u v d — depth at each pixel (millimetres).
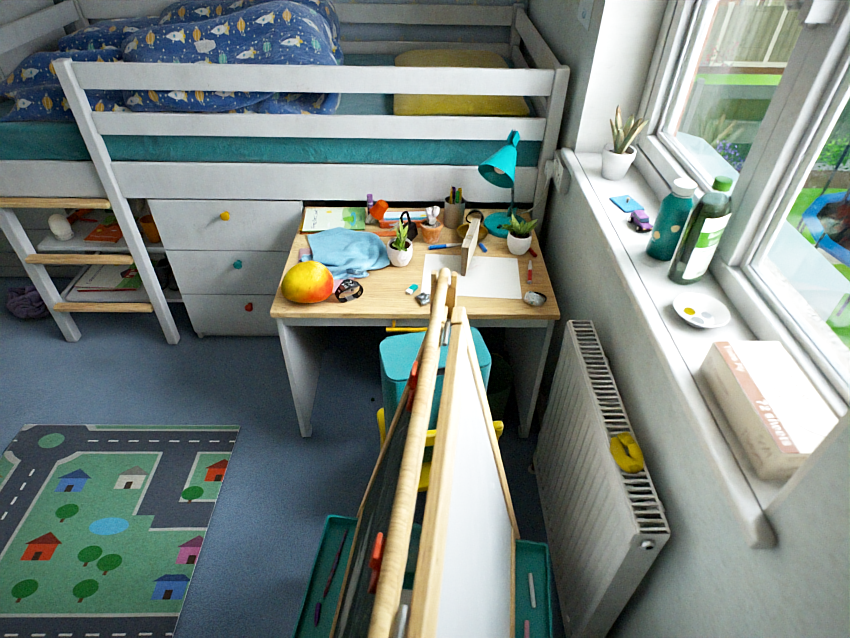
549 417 1559
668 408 1020
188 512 1721
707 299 1065
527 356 1849
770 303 1002
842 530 602
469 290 1579
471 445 837
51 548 1629
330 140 1775
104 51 1778
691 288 1125
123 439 1932
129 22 2150
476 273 1646
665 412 1032
